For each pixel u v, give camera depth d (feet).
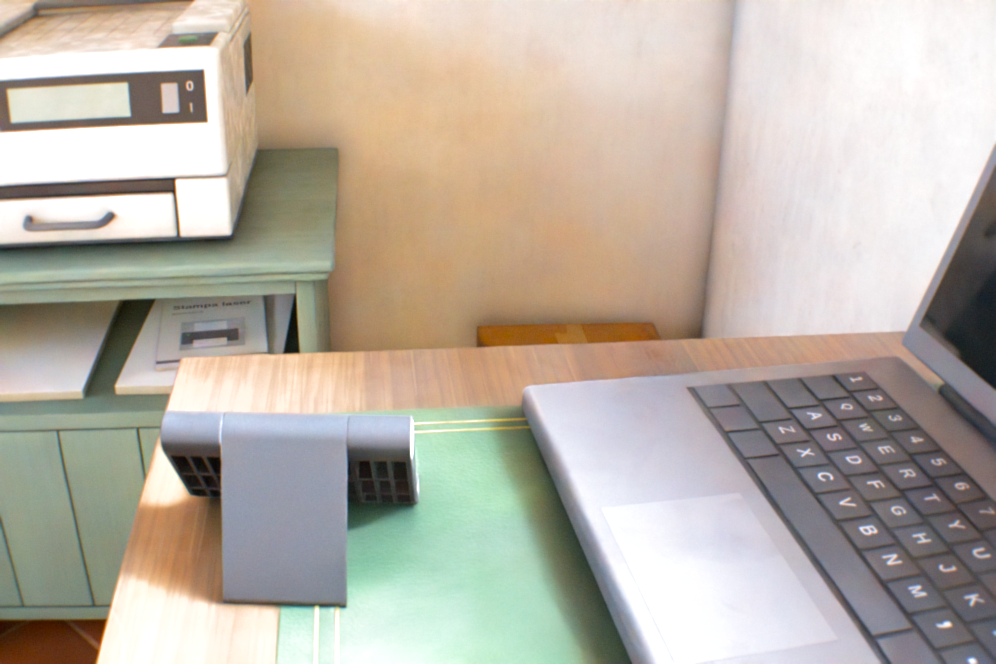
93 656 4.618
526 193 5.463
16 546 4.302
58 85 3.572
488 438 1.701
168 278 3.804
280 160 4.954
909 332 1.847
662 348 2.008
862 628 1.210
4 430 4.054
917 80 3.436
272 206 4.358
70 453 4.136
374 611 1.317
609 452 1.563
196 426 1.311
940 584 1.276
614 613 1.277
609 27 5.130
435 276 5.605
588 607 1.333
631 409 1.679
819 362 1.843
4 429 4.051
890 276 3.712
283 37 4.957
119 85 3.603
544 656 1.250
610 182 5.492
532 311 5.766
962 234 1.762
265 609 1.314
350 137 5.218
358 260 5.512
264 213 4.279
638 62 5.226
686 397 1.717
